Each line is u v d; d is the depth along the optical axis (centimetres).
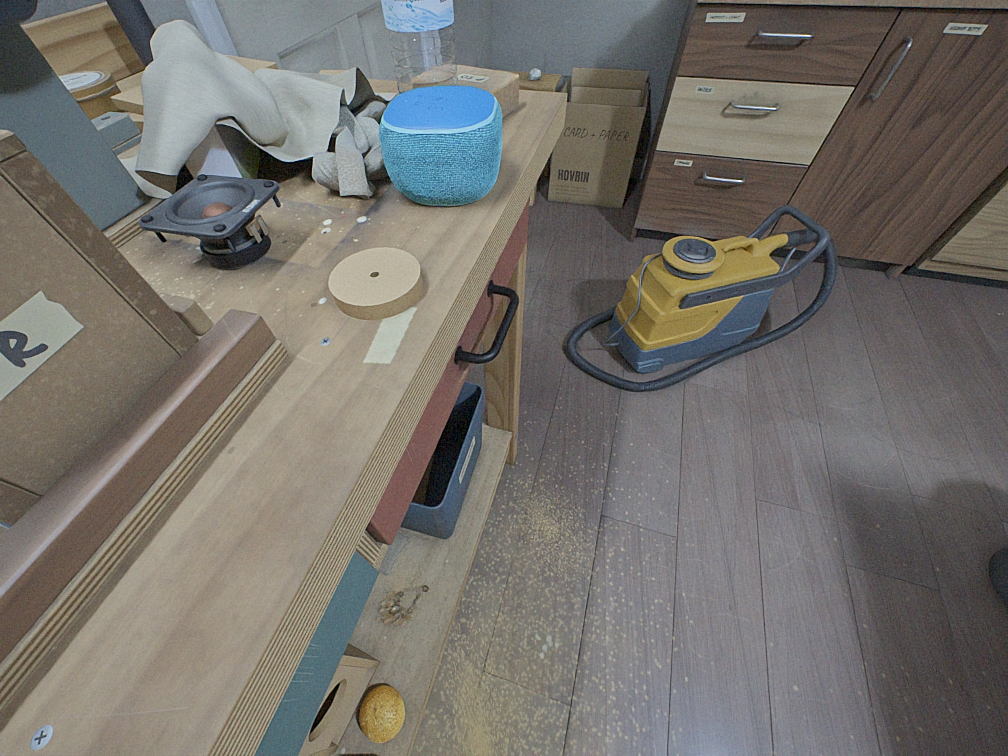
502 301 66.3
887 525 100.9
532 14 171.5
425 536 85.3
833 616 89.7
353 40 100.4
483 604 93.8
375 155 34.2
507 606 93.4
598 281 160.7
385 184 35.3
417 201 32.5
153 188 33.5
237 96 30.2
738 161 138.8
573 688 84.0
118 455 16.3
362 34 104.5
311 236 30.9
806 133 127.3
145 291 17.7
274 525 17.6
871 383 126.5
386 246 29.7
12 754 13.3
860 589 92.7
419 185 30.6
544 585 95.7
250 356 21.0
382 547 33.6
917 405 121.2
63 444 16.1
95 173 29.1
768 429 118.3
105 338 16.6
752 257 112.6
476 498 89.8
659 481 110.0
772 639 87.6
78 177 28.3
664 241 174.9
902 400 122.4
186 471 18.8
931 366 129.6
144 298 17.7
